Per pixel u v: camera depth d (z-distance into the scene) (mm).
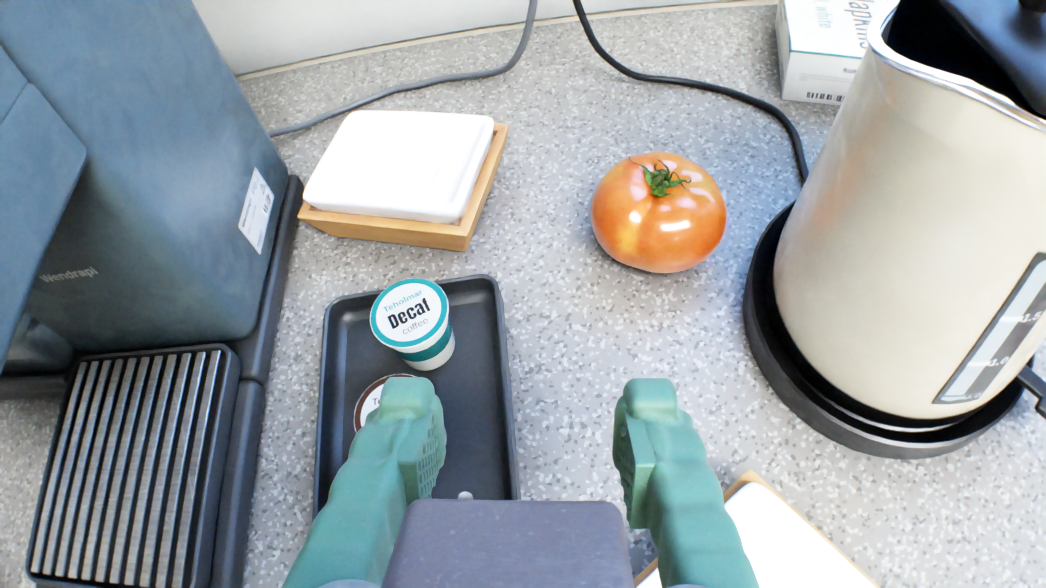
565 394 362
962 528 282
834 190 253
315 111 535
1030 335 229
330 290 426
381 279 424
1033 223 181
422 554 79
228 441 348
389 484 155
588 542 81
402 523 86
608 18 547
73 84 230
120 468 329
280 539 336
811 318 297
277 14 537
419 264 426
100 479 326
